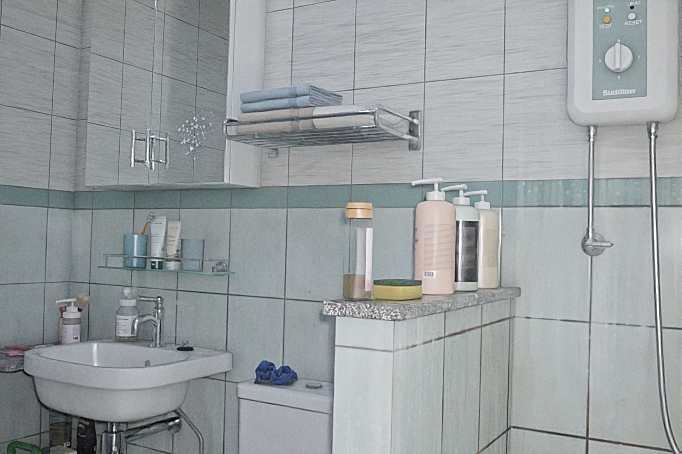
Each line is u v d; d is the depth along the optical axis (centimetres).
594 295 142.3
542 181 148.8
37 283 216.6
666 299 135.2
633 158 139.4
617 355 139.5
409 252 164.5
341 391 100.1
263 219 187.3
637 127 139.2
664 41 129.1
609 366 140.2
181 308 201.5
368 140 167.4
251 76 184.4
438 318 110.8
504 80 154.1
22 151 211.4
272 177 186.3
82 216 225.8
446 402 114.5
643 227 137.9
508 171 152.8
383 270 167.9
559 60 147.9
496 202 153.9
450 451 116.5
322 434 154.1
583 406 142.5
